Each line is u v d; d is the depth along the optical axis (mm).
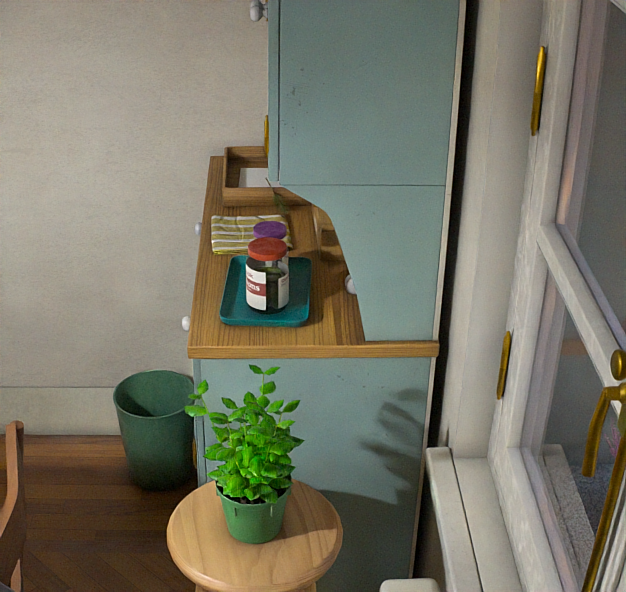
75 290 2719
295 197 2248
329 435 1893
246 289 1858
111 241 2647
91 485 2761
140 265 2688
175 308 2760
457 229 1725
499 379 1626
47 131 2481
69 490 2740
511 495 1585
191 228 2637
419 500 1987
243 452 1594
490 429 1738
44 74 2403
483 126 1498
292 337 1805
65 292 2721
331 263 2038
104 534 2597
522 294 1520
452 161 1625
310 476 1943
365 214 1669
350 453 1917
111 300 2739
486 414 1721
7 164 2521
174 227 2634
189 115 2477
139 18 2343
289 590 1596
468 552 1568
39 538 2573
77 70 2403
